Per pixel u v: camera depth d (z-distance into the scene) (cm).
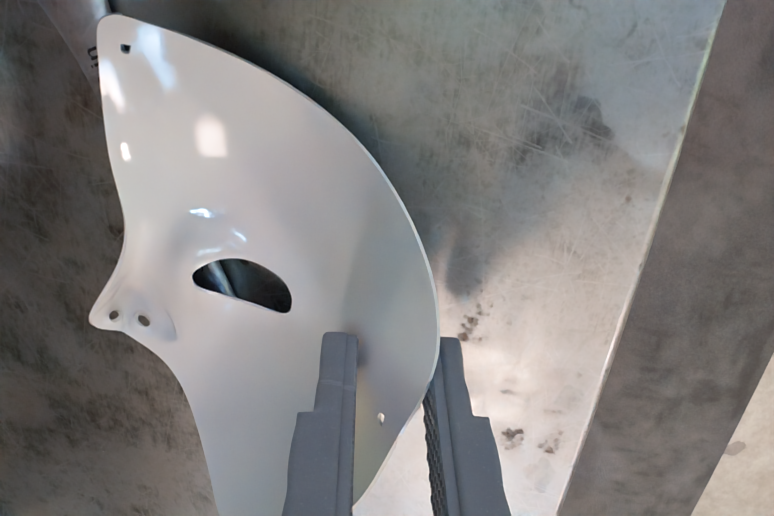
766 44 92.3
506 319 23.4
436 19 17.8
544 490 28.2
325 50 18.6
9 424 30.6
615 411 135.8
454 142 19.9
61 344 26.8
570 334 23.5
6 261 24.5
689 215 109.6
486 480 15.9
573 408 25.4
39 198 22.6
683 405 132.9
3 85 20.2
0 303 25.9
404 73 18.8
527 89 18.7
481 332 23.8
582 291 22.4
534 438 26.5
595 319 23.0
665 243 113.1
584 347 23.7
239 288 24.0
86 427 29.8
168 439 29.5
